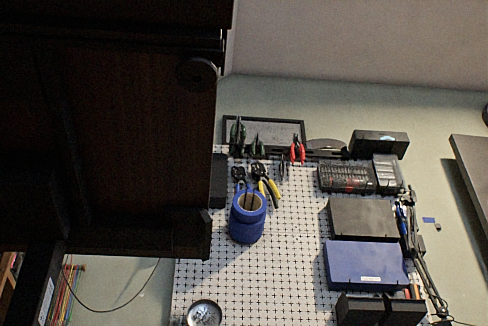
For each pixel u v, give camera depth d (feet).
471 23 7.107
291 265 5.487
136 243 3.394
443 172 6.741
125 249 3.690
